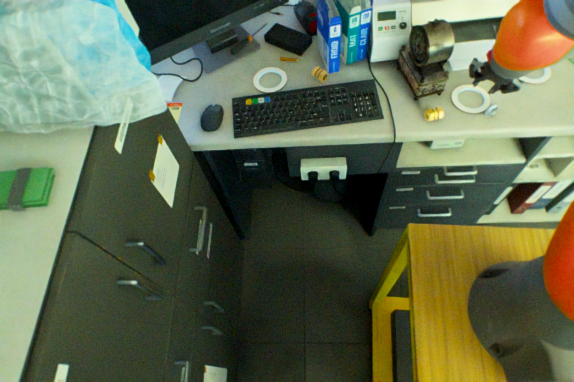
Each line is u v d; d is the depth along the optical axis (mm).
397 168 1314
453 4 1084
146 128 813
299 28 1327
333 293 1784
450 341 806
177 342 948
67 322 536
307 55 1262
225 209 1632
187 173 1066
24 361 480
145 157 804
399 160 1302
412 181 1395
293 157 1265
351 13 1058
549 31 642
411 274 881
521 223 1848
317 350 1676
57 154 631
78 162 618
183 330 993
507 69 775
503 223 1857
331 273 1829
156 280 839
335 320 1727
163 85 1242
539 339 663
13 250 555
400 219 1699
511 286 711
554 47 660
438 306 841
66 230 570
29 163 628
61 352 521
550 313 627
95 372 599
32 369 478
